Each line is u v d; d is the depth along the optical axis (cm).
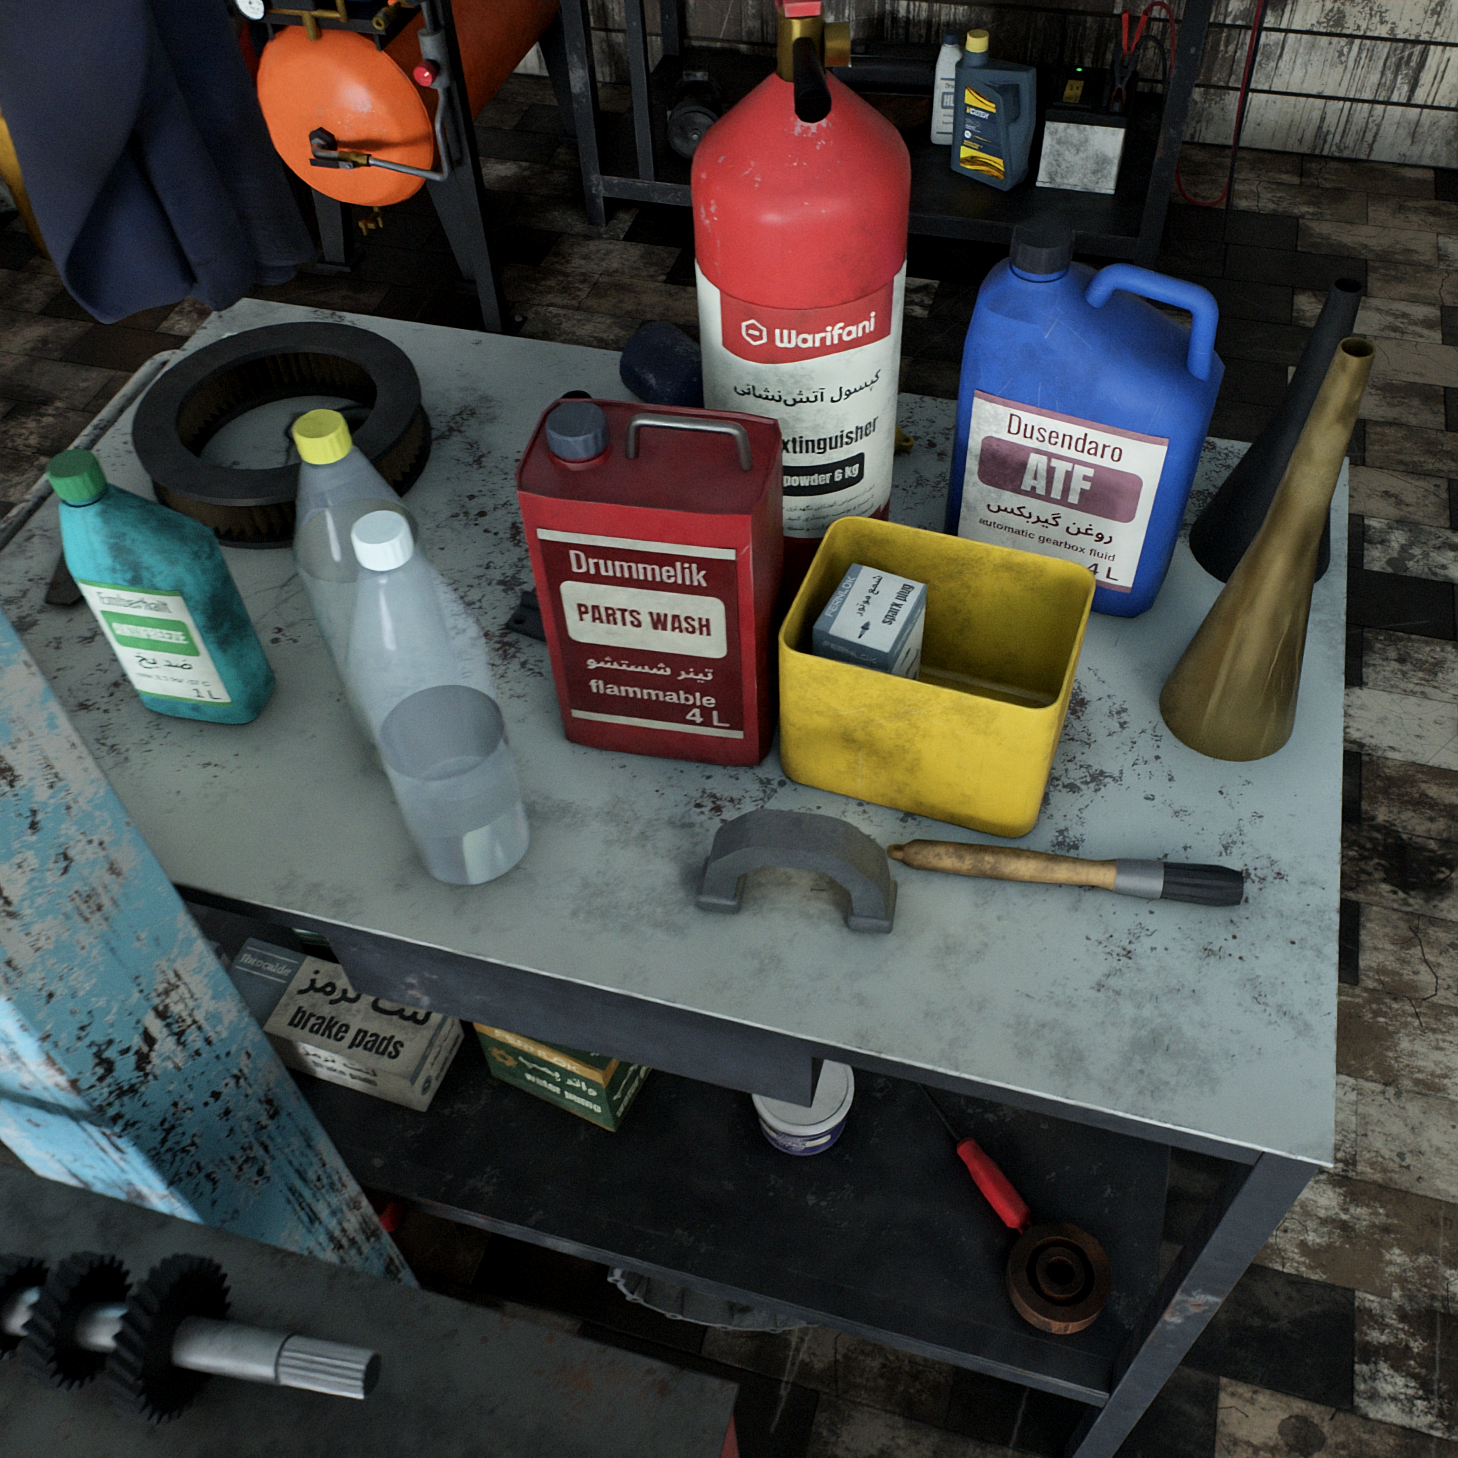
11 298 323.0
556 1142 153.2
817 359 98.9
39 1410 79.0
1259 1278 173.1
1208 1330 169.5
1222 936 98.8
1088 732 111.0
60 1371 76.1
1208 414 105.2
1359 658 237.0
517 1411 78.0
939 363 293.6
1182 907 100.4
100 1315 77.2
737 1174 150.1
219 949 157.2
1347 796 218.9
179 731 114.8
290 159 289.0
